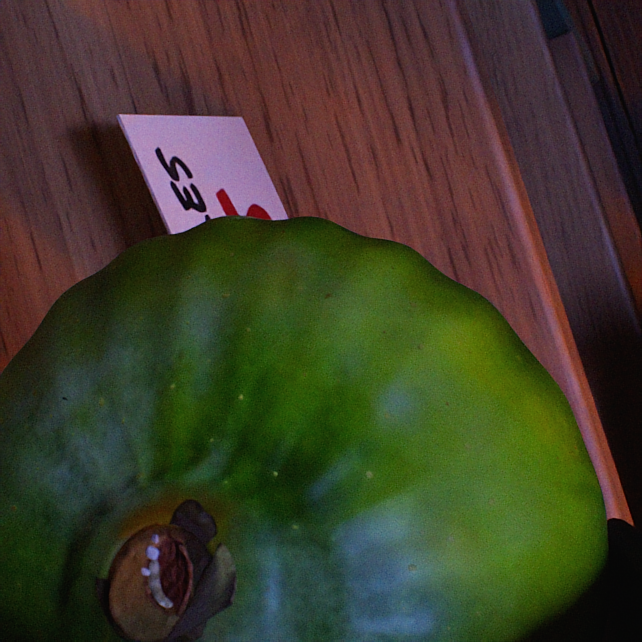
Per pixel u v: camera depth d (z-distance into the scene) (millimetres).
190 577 103
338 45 377
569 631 113
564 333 362
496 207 364
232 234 122
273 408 108
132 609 102
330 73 378
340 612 105
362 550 105
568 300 656
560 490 114
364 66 375
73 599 108
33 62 403
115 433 111
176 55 391
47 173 401
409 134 371
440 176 368
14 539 114
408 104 371
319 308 113
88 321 119
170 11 392
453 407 111
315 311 112
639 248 941
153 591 103
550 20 921
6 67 406
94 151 397
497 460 110
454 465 108
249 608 105
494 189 364
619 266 651
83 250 397
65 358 117
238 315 112
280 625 105
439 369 112
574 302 655
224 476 107
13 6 406
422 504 107
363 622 105
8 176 405
